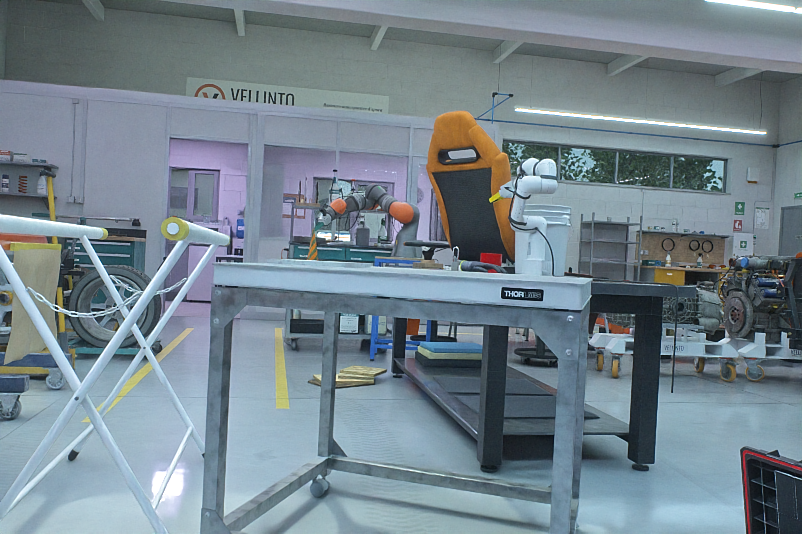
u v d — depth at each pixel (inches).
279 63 417.16
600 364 208.05
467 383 145.63
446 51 436.48
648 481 102.15
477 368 167.72
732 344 216.82
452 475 86.57
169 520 78.64
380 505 86.75
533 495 82.86
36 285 90.50
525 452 114.52
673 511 89.91
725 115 474.61
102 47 398.09
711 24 257.40
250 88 413.47
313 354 213.47
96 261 96.79
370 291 60.10
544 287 55.36
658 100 464.84
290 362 195.73
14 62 389.53
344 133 319.90
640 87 462.16
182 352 204.17
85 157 299.01
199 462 100.43
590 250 439.74
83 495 85.05
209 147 410.64
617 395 170.21
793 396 181.48
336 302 61.25
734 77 452.11
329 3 230.62
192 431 99.77
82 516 78.53
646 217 465.22
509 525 82.28
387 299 59.74
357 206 214.57
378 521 81.47
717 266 475.22
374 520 81.72
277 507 84.31
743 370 226.15
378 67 428.57
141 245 293.65
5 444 104.43
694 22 256.06
